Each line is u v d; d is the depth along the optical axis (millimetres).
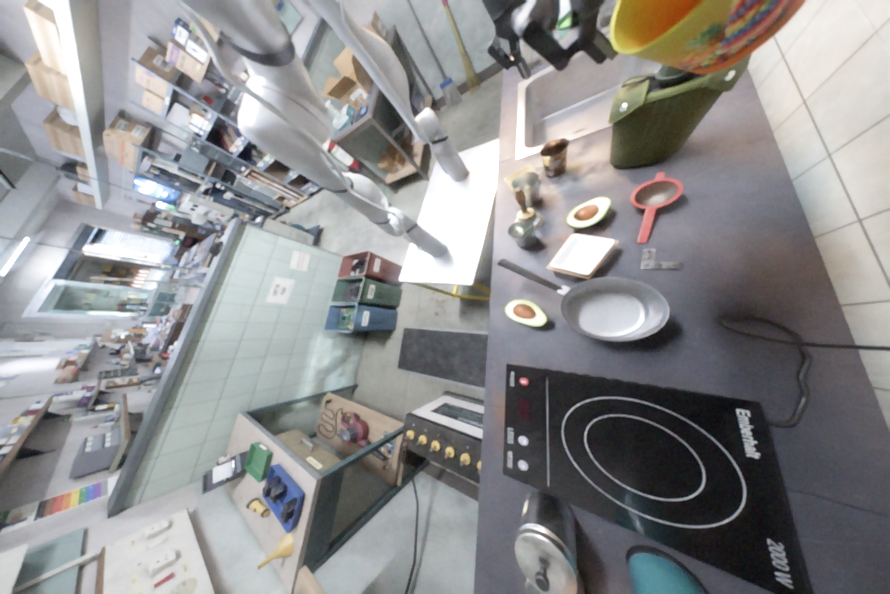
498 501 437
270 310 1406
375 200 458
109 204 5391
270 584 700
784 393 298
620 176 489
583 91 740
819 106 308
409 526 927
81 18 1716
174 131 3040
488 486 454
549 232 540
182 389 1075
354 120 1645
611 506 312
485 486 457
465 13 1719
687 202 412
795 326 308
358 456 908
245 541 827
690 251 390
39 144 3455
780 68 360
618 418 334
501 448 461
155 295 5583
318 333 1673
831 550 252
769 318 322
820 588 249
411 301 1852
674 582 274
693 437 290
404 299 1904
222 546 804
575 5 149
